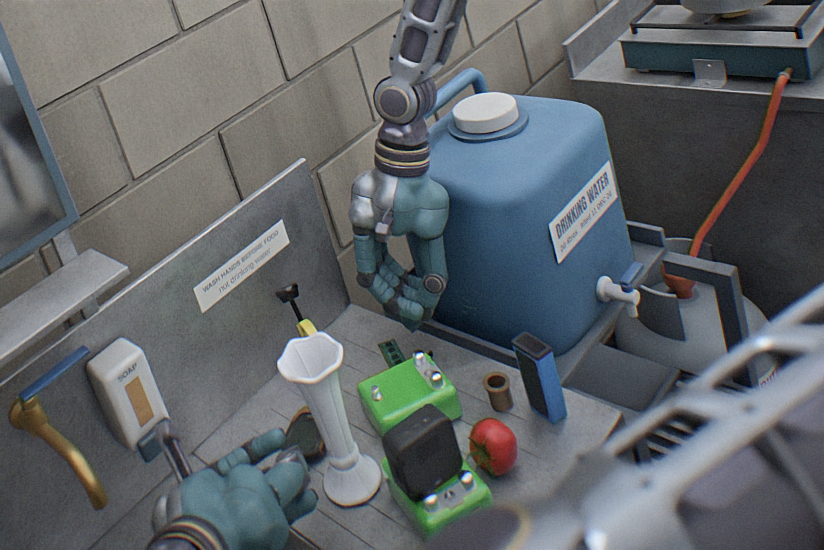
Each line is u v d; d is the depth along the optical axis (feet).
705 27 5.637
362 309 4.761
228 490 2.820
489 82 6.798
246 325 4.347
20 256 3.532
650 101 5.984
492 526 1.307
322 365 3.600
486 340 4.450
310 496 3.163
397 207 3.960
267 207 4.440
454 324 4.603
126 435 3.669
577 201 4.247
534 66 7.213
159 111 4.797
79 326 3.744
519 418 3.702
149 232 4.744
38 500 3.615
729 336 4.580
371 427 3.920
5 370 4.204
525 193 4.022
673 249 5.856
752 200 5.700
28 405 3.367
